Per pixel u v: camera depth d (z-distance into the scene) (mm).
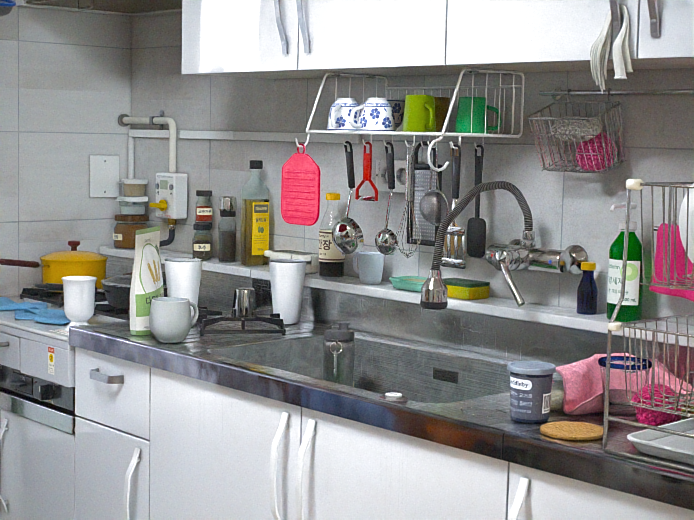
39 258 3526
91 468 2782
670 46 2012
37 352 2910
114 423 2702
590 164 2395
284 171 2736
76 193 3589
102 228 3658
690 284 1749
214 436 2437
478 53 2311
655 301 2397
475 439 1917
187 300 2639
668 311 2376
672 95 2346
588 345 2394
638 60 2133
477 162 2631
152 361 2555
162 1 3223
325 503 2205
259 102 3246
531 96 2592
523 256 2496
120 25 3639
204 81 3416
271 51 2748
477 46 2312
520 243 2538
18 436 3024
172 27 3513
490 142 2680
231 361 2444
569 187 2532
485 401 2126
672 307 2370
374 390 2754
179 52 3495
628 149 2424
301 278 2925
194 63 2958
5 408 3054
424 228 2760
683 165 2337
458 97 2699
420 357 2649
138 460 2630
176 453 2535
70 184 3573
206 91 3412
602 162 2384
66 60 3528
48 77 3495
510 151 2640
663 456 1762
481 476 1932
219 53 2885
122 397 2673
